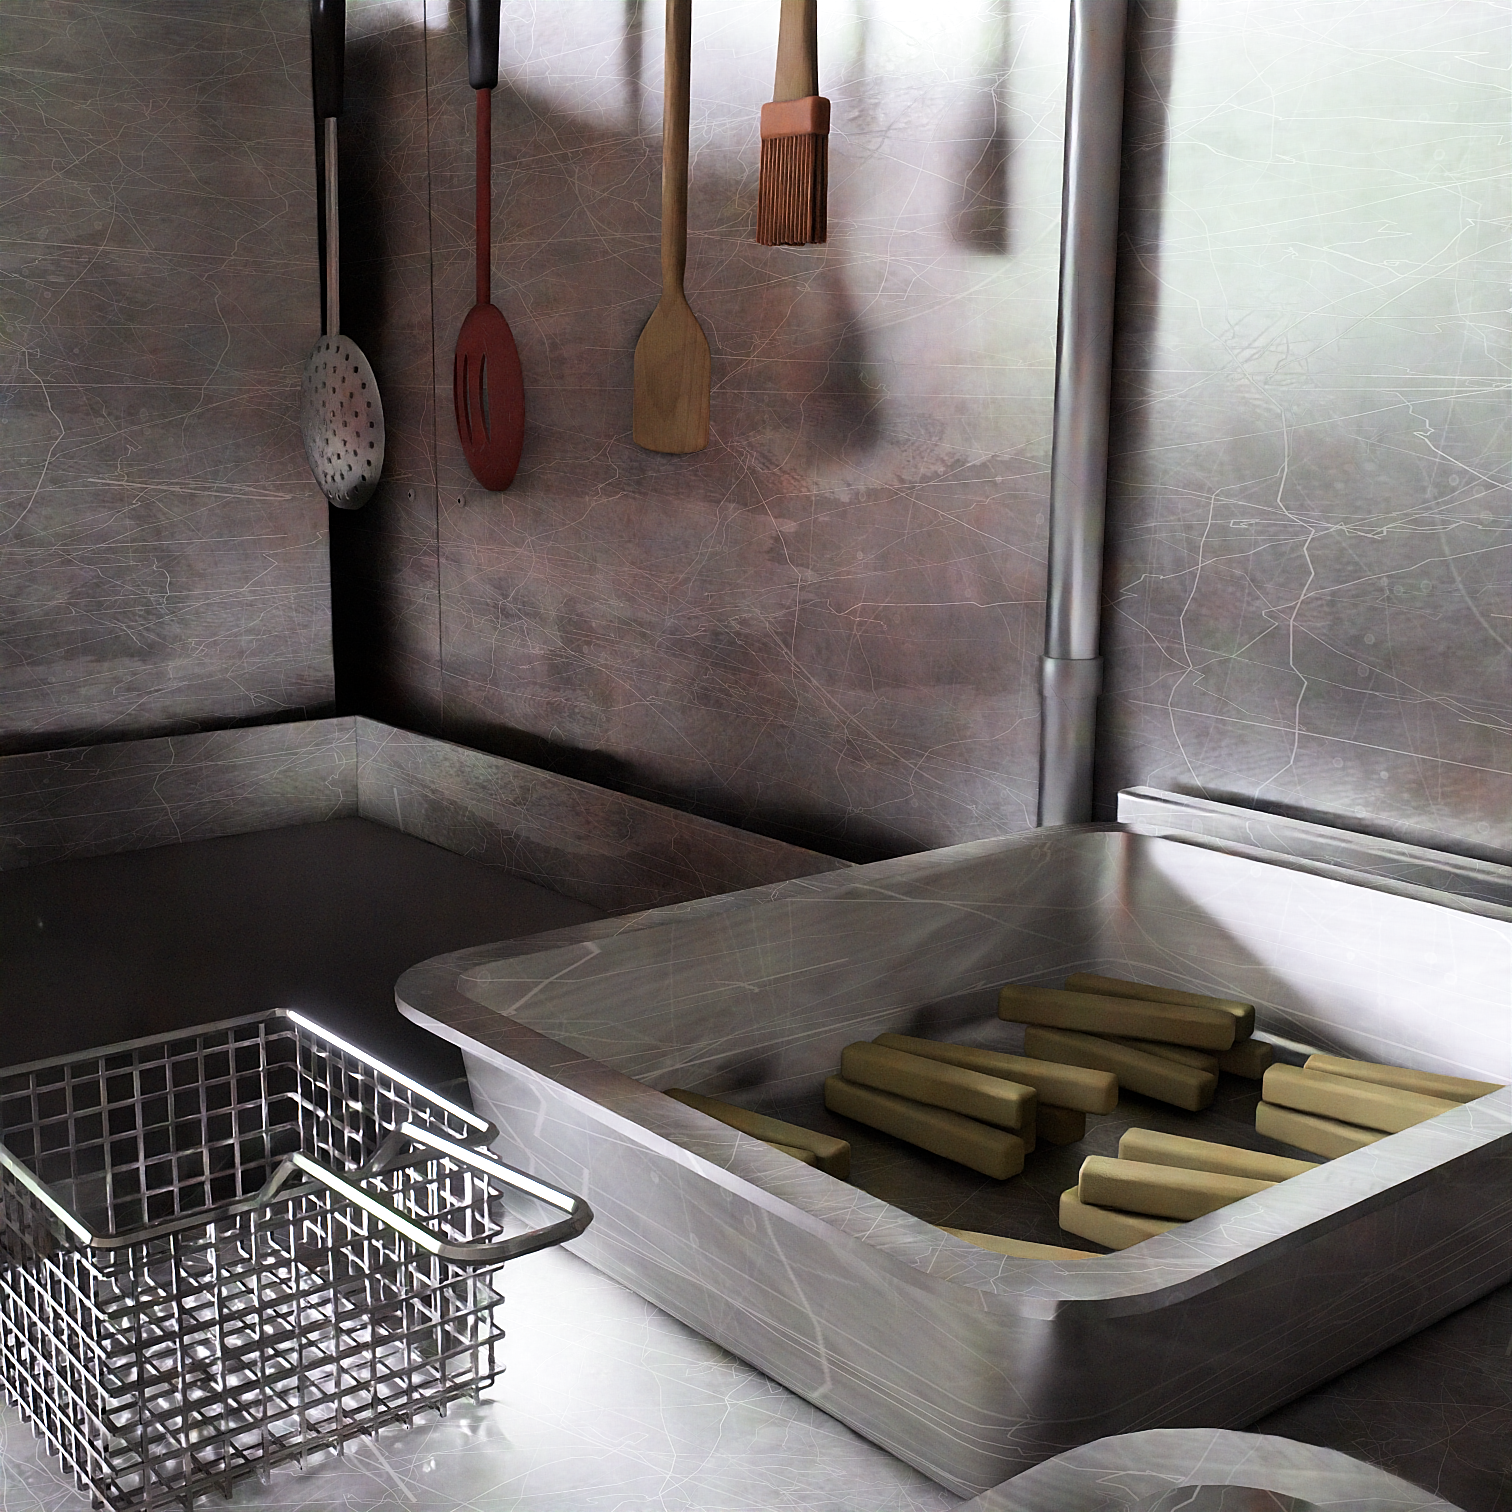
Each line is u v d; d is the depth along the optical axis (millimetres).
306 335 1208
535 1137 509
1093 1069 633
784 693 953
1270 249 706
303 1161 373
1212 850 689
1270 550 722
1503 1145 436
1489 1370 461
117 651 1164
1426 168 655
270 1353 464
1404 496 676
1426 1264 462
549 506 1094
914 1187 555
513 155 1079
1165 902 704
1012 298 806
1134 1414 396
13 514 1112
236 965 937
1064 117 773
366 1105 592
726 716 991
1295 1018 662
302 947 966
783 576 942
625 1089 458
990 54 799
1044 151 783
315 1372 455
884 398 872
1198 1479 300
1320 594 707
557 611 1101
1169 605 762
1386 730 693
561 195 1048
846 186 875
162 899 1049
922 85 831
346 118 1219
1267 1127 586
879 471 881
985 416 826
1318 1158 578
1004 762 842
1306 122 688
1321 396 697
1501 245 637
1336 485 697
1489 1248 483
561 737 1113
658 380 894
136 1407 439
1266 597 726
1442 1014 620
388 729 1204
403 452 1214
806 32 791
